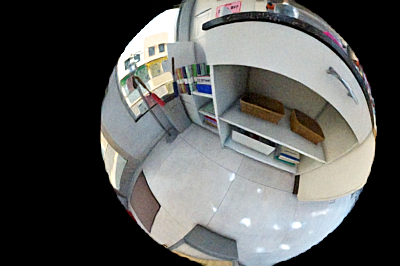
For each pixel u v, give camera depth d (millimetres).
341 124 174
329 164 228
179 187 411
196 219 250
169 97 625
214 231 199
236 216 331
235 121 409
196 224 205
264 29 62
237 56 143
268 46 96
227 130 652
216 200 414
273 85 533
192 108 713
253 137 760
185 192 398
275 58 112
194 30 258
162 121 669
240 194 470
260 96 525
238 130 805
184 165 565
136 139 316
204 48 459
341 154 134
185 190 411
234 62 159
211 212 331
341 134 166
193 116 840
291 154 543
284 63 111
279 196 442
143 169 340
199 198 397
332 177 152
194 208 321
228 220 299
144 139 435
